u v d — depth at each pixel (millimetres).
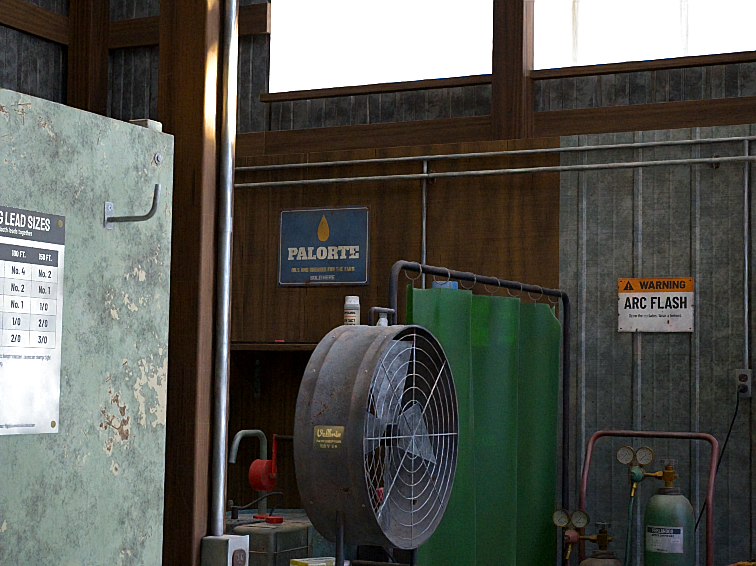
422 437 3854
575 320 5746
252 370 6414
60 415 1846
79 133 1890
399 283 6114
